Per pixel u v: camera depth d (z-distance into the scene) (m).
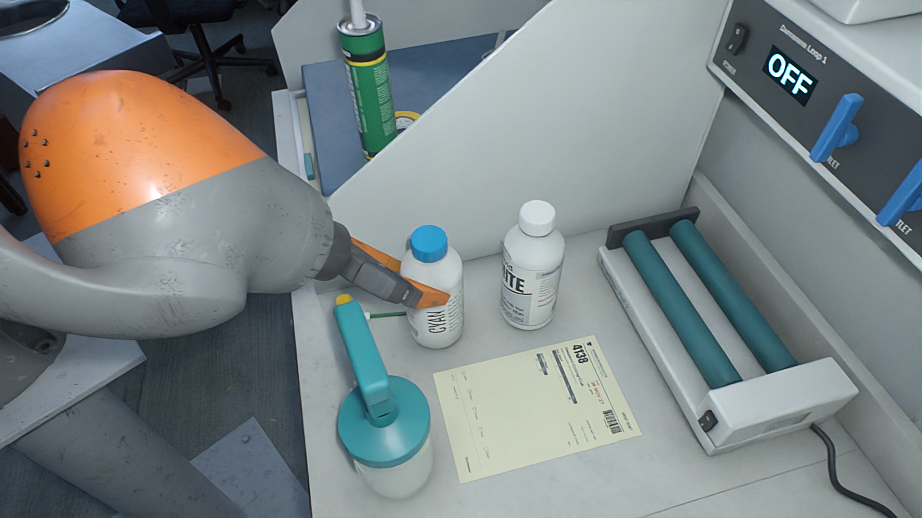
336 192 0.659
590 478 0.612
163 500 1.082
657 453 0.627
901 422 0.570
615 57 0.619
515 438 0.643
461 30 1.102
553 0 0.553
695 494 0.598
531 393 0.678
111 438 0.911
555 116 0.659
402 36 1.079
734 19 0.543
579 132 0.688
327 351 0.725
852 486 0.598
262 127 2.530
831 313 0.671
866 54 0.422
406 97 0.905
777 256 0.739
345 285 0.786
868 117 0.428
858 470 0.609
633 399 0.670
